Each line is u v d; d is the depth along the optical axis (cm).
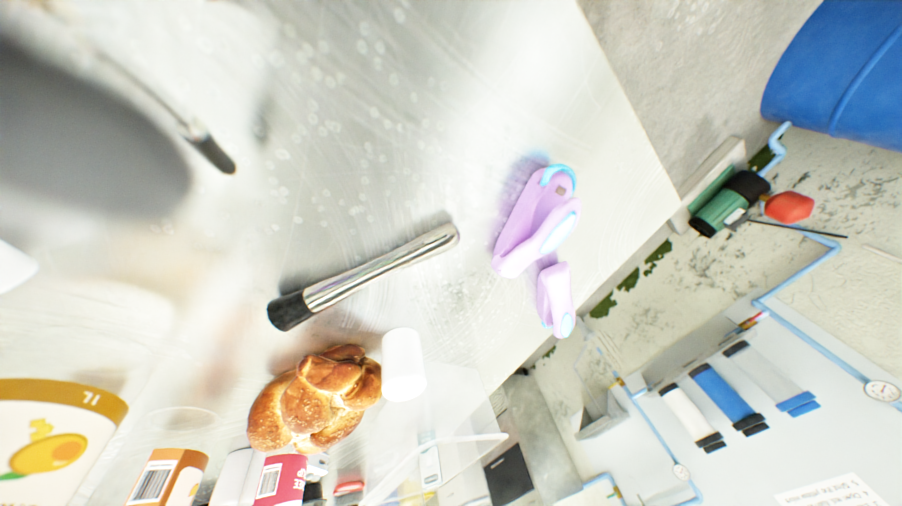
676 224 153.4
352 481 67.1
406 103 16.9
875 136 95.3
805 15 100.1
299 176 17.8
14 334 19.0
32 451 15.6
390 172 19.4
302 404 26.4
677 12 86.1
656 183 28.7
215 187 16.8
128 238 17.2
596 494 178.4
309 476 45.9
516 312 37.6
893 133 90.5
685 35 91.7
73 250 16.7
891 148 95.2
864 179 113.2
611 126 22.4
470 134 19.4
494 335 40.0
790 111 113.2
